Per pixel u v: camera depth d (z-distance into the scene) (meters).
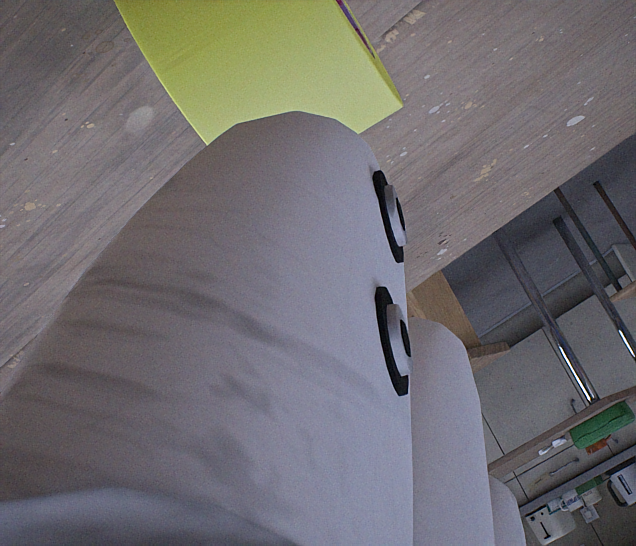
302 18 0.141
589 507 5.813
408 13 0.242
